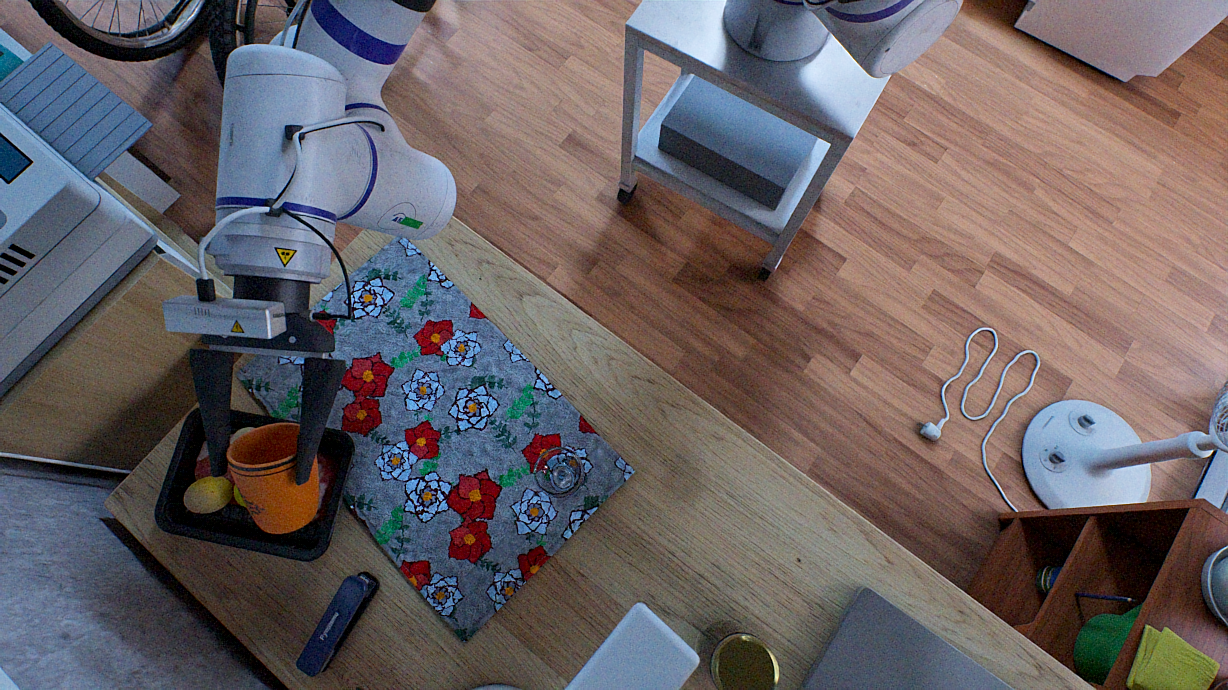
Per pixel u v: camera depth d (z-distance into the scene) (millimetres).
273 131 535
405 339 890
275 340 566
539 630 786
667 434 855
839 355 1643
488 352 884
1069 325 1663
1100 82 1883
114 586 735
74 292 736
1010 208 1762
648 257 1723
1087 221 1750
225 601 796
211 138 1839
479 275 922
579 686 387
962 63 1903
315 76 552
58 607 637
